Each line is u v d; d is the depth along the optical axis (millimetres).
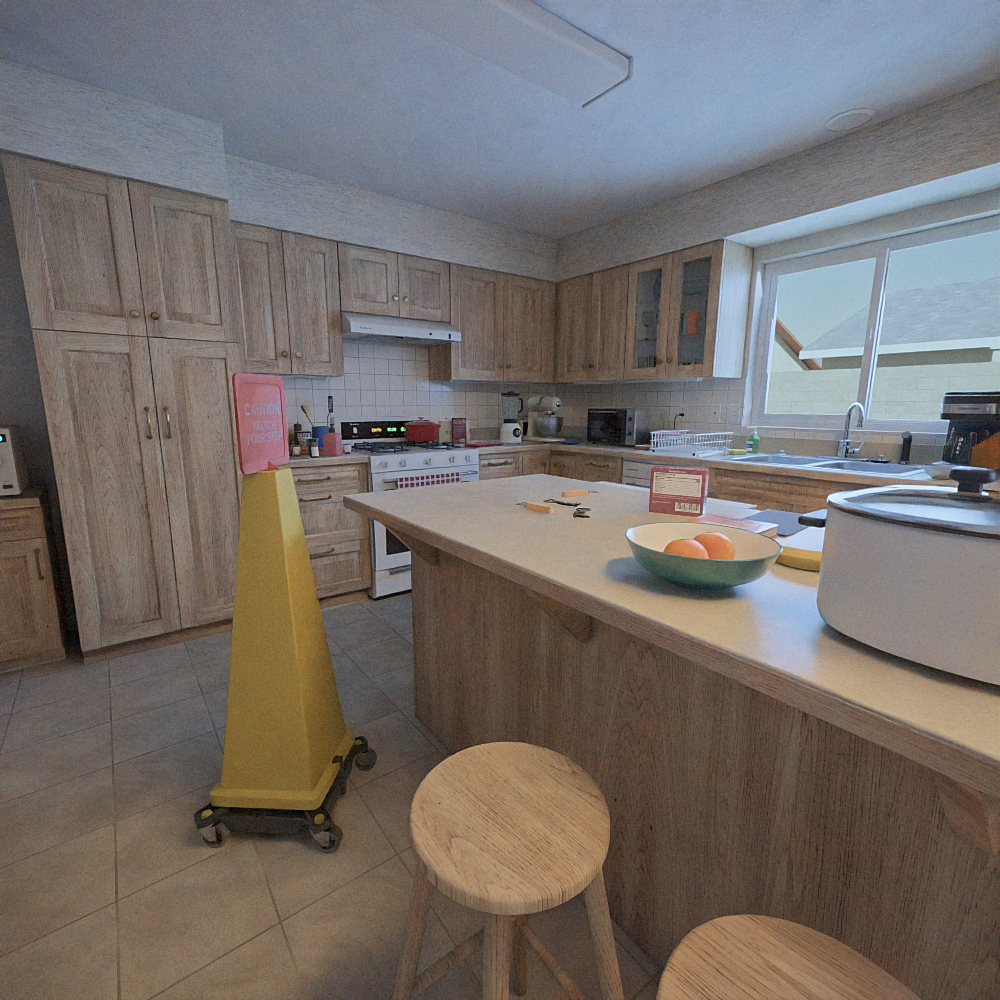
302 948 1211
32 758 1849
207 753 1861
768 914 947
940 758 519
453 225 3464
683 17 1718
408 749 1875
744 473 2742
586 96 2023
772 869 931
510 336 3894
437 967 928
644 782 1145
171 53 1915
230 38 1829
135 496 2415
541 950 993
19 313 2551
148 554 2483
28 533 2344
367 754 1754
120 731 1988
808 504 2510
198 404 2510
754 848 953
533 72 1878
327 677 1617
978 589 576
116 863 1434
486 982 682
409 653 2577
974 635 584
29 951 1219
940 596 600
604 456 3497
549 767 877
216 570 2663
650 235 3348
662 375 3403
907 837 762
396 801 1637
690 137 2478
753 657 663
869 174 2417
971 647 587
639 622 798
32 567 2369
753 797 943
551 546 1157
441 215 3403
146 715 2085
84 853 1467
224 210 2461
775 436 3186
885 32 1806
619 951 1205
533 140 2500
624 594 873
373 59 1924
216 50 1892
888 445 2732
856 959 588
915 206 2538
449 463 3343
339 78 2038
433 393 3933
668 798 1097
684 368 3272
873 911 809
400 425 3722
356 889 1350
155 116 2247
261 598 1433
